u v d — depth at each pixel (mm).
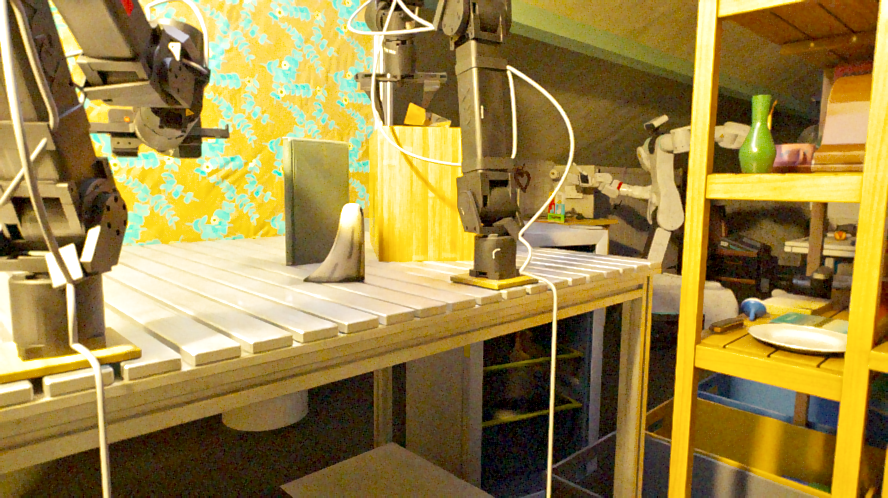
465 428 1608
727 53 3638
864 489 1590
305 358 552
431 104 2878
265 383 530
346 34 1496
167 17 1192
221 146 1296
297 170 925
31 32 378
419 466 1534
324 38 1452
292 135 1416
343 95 1507
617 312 4392
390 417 1665
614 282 933
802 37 1247
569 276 863
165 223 1228
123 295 689
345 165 1005
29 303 415
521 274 825
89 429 430
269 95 1364
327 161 972
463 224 794
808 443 1682
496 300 728
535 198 4128
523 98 3179
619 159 4771
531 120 3472
